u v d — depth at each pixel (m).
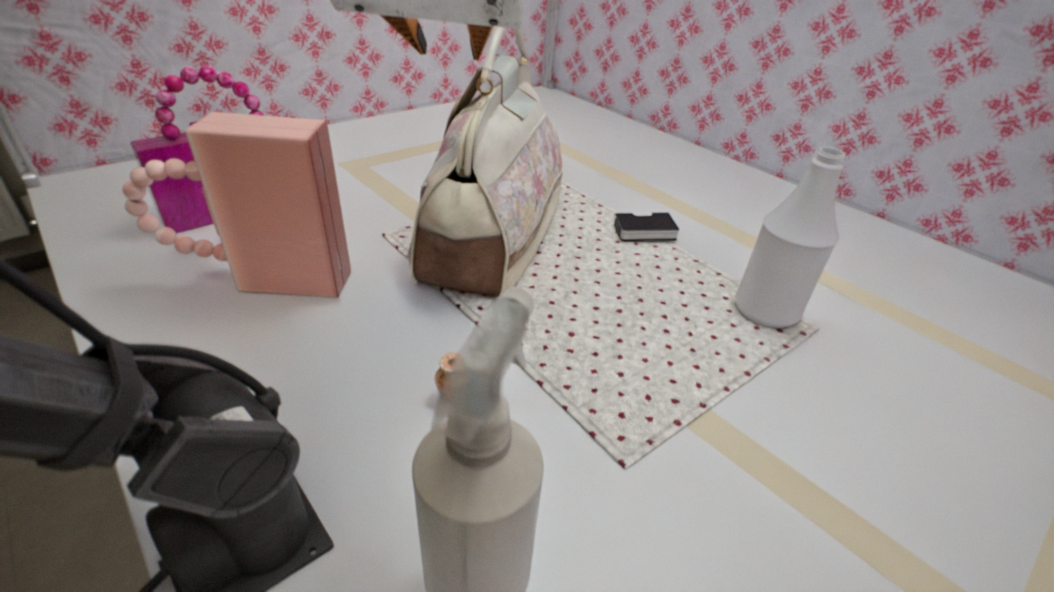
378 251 0.751
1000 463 0.530
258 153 0.550
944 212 0.872
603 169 1.029
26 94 0.796
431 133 1.113
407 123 1.149
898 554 0.446
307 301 0.653
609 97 1.301
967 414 0.580
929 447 0.540
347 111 1.126
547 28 1.348
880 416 0.569
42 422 0.241
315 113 1.084
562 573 0.415
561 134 1.161
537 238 0.718
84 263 0.682
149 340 0.582
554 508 0.458
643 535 0.444
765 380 0.600
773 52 0.982
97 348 0.290
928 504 0.487
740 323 0.672
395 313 0.647
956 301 0.753
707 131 1.138
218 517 0.321
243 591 0.383
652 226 0.808
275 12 0.952
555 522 0.448
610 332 0.640
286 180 0.568
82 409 0.251
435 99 1.248
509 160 0.642
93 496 1.406
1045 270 0.803
